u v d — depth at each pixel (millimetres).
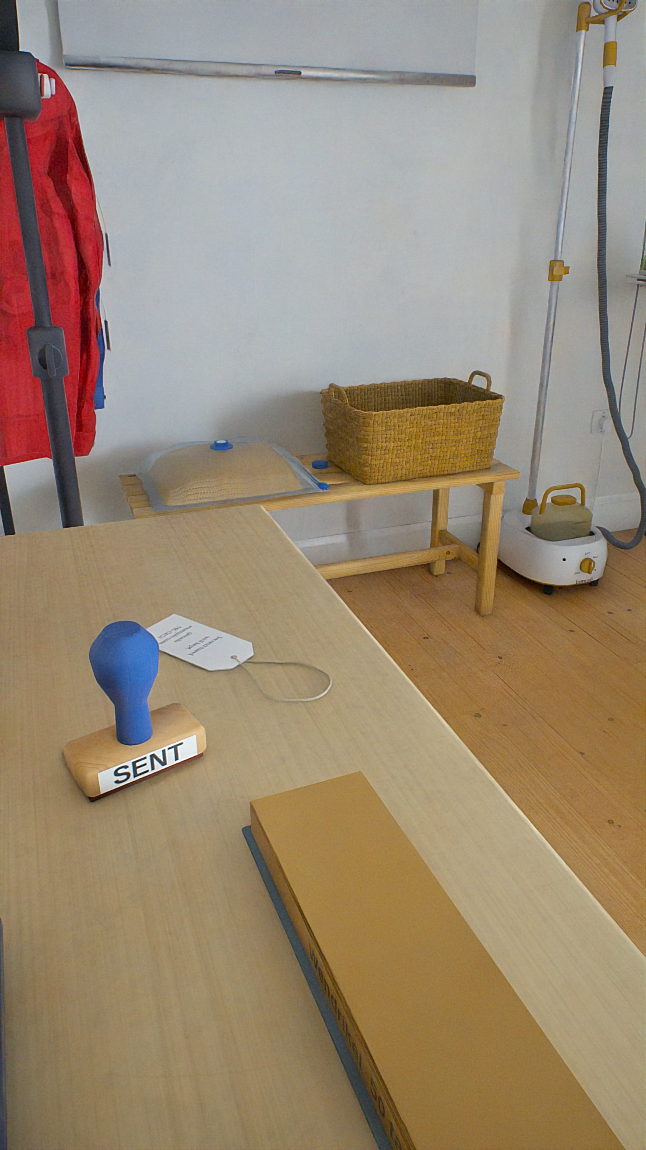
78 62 1811
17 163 797
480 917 288
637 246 2539
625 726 1858
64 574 555
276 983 264
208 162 2020
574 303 2542
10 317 1294
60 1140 220
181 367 2196
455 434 2111
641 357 2673
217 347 2208
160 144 1967
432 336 2417
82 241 1279
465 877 305
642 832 1546
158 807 341
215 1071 237
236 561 574
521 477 2736
